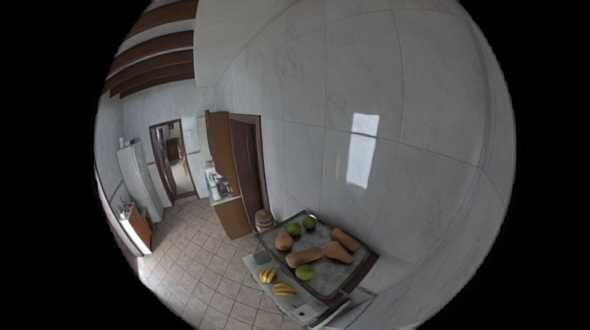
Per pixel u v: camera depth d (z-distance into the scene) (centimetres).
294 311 35.2
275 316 66.2
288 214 83.0
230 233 184.5
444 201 20.5
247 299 85.2
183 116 220.4
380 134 34.0
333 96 42.9
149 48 37.8
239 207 191.0
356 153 40.9
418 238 25.8
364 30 27.9
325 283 28.5
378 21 23.5
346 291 24.6
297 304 52.4
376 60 29.2
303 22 43.2
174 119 205.2
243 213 197.7
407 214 29.6
